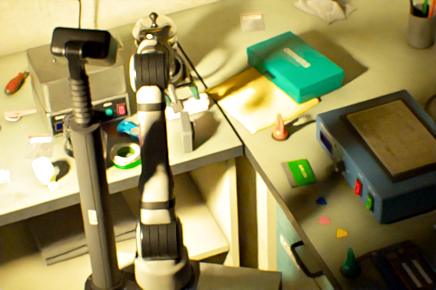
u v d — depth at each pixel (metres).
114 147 2.532
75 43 1.851
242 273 2.459
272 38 2.771
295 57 2.706
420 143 2.383
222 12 2.956
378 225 2.329
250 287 2.427
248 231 2.930
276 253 2.683
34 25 2.836
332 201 2.390
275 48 2.737
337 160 2.440
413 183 2.305
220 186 2.745
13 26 2.816
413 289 2.147
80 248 2.783
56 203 2.443
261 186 2.722
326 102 2.648
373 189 2.299
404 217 2.344
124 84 2.569
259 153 2.519
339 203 2.384
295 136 2.558
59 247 2.753
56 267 2.771
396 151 2.367
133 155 2.532
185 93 2.698
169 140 2.567
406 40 2.825
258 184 2.741
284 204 2.395
